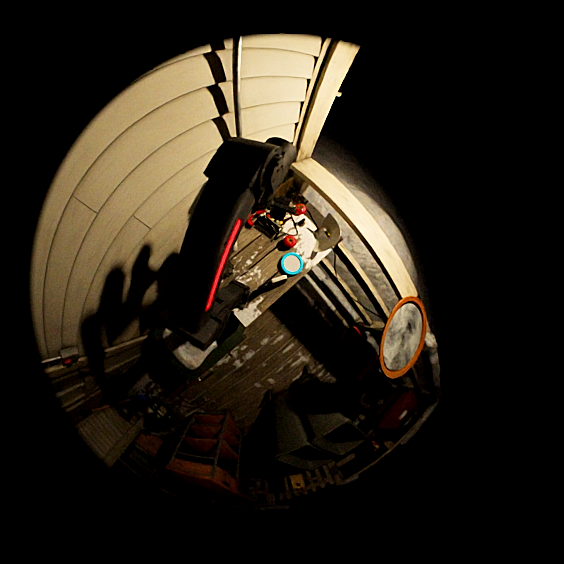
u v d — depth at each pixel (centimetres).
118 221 19.7
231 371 131.5
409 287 59.3
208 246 13.5
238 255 63.1
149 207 26.9
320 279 148.6
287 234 65.2
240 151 10.4
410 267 95.5
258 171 11.4
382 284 108.8
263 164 11.0
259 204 24.4
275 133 33.6
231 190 12.0
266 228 37.0
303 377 126.5
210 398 124.8
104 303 29.4
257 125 26.3
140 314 61.1
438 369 56.3
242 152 10.4
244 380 132.2
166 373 118.6
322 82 11.5
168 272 60.6
